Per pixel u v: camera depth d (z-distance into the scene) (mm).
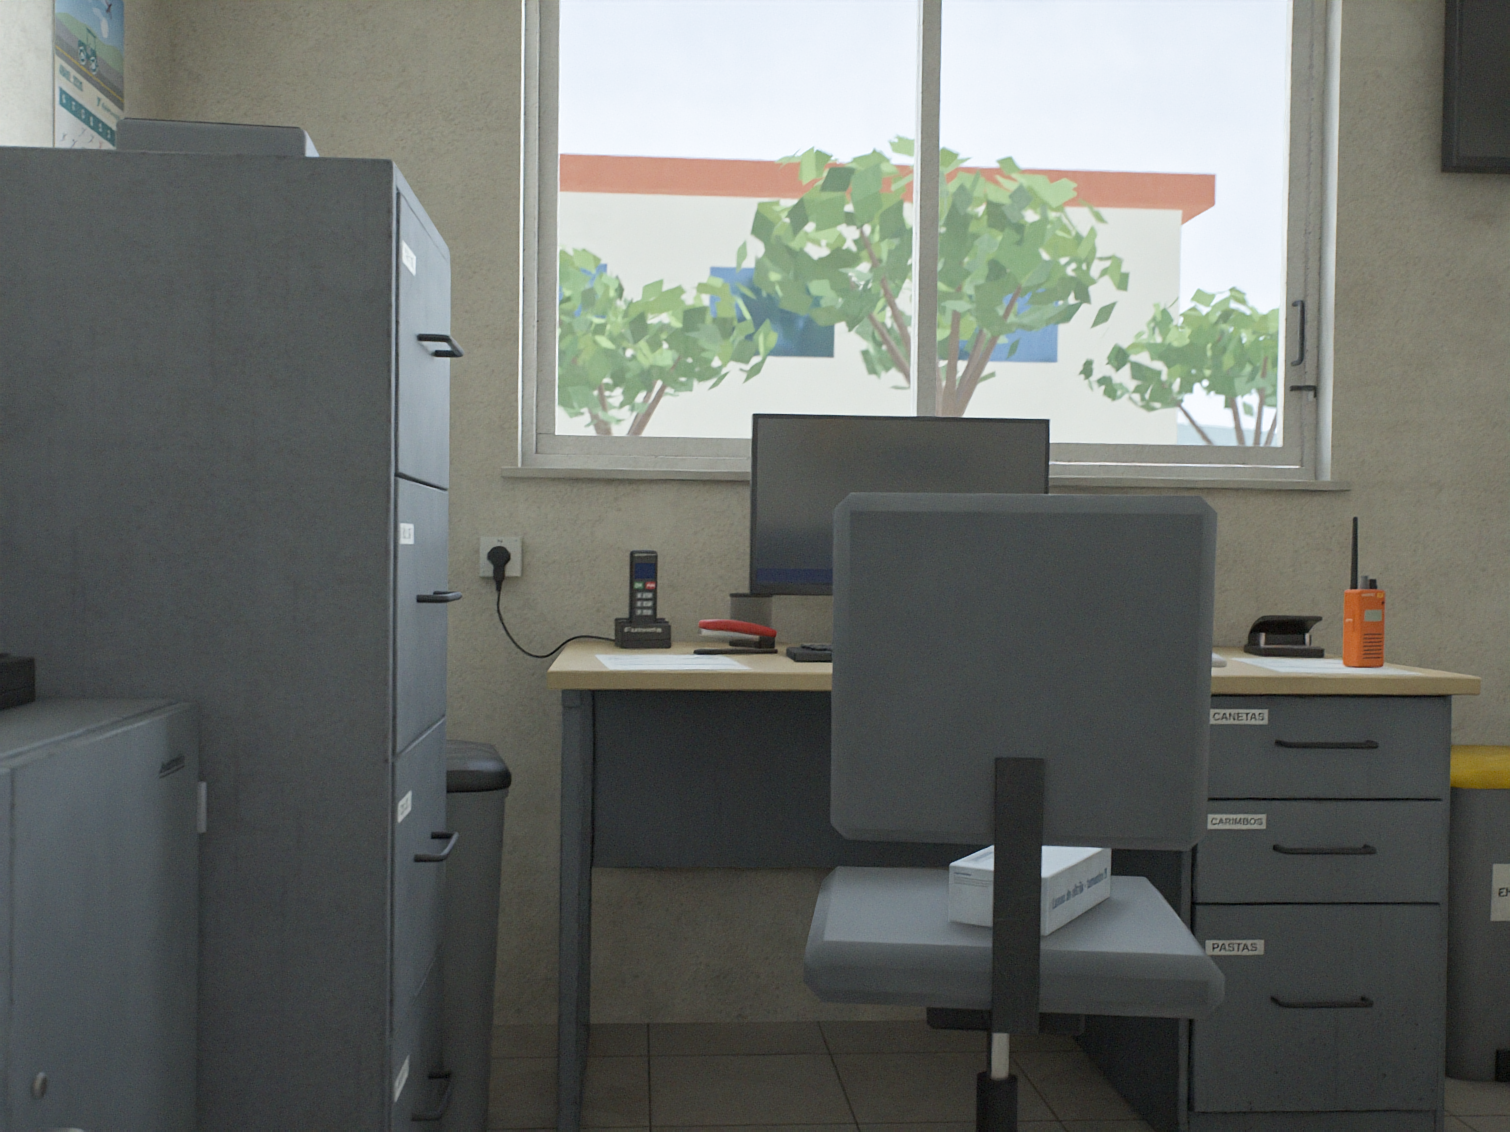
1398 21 2951
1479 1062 2619
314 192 1548
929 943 1661
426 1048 1853
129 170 1534
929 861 2824
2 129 2062
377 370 1556
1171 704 1560
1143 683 1561
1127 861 2512
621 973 2875
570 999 2204
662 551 2864
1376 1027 2275
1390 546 2971
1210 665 1568
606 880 2869
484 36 2820
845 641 1592
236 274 1543
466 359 2830
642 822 2782
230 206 1542
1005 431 2676
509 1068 2618
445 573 1978
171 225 1538
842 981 1646
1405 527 2973
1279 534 2954
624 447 2961
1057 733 1576
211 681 1550
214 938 1555
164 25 2751
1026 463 2680
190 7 2780
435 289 1853
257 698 1554
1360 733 2264
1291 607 2959
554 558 2849
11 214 1526
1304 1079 2268
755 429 2643
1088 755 1575
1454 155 2878
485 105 2823
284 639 1554
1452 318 2971
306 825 1560
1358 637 2376
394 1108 1610
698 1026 2861
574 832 2199
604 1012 2874
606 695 2772
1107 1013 1637
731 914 2888
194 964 1484
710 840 2792
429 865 1858
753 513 2645
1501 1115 2466
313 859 1561
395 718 1589
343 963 1566
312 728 1558
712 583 2873
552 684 2143
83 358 1534
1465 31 2873
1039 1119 2414
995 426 2674
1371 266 2957
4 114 2068
